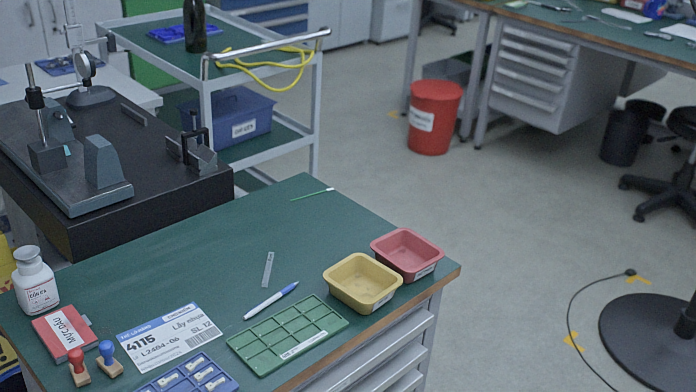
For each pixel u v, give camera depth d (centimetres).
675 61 259.9
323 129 362.8
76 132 158.3
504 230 285.5
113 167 129.1
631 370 213.5
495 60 324.7
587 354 221.7
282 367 103.2
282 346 106.8
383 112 388.8
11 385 158.3
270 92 404.2
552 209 303.7
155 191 137.2
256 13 401.0
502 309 239.2
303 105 390.0
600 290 252.9
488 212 297.7
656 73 384.1
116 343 105.3
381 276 120.7
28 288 106.0
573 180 330.0
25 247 107.3
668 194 300.8
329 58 466.3
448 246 272.0
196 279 120.6
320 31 210.3
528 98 314.9
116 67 360.7
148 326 109.1
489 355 218.2
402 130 368.5
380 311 116.3
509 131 377.0
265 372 101.1
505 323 232.6
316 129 238.4
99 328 108.0
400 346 122.6
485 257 266.9
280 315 113.2
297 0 417.2
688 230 295.5
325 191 151.3
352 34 480.7
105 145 126.0
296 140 233.4
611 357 221.2
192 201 143.5
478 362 215.1
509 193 314.1
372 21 493.6
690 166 296.4
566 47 291.0
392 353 129.2
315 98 231.0
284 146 230.0
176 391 97.2
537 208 303.6
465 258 265.4
